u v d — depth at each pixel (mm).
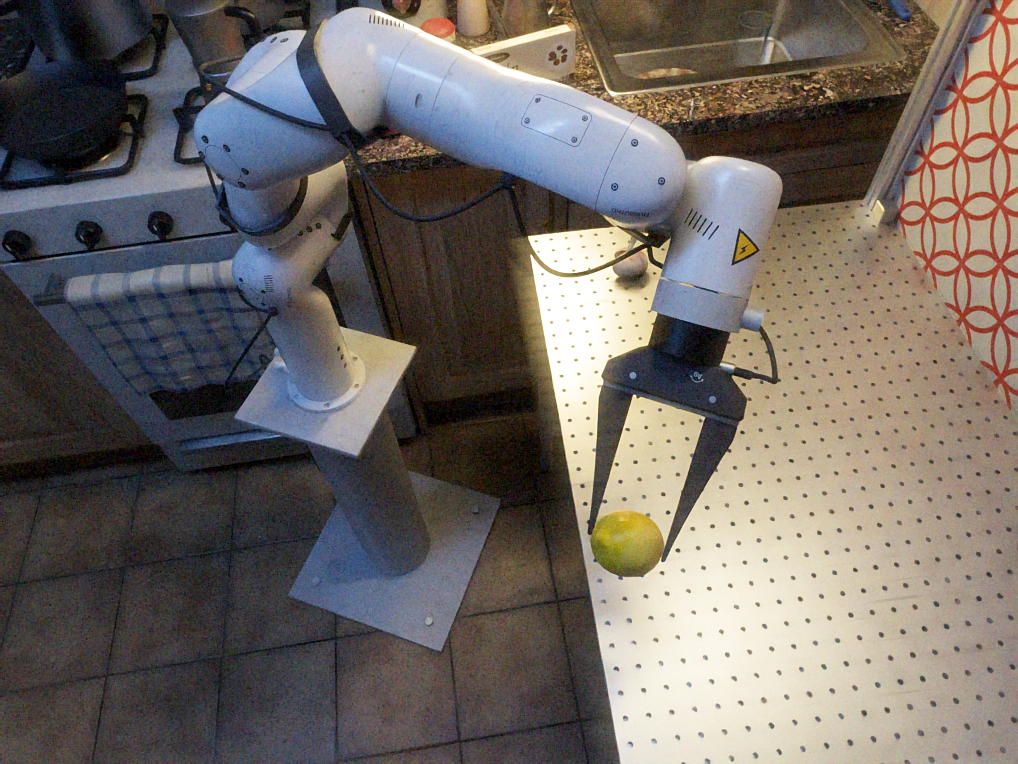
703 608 846
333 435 1113
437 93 581
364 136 578
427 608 1630
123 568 1729
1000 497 911
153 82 1334
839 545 883
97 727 1525
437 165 1184
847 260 1157
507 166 558
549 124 529
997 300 984
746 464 953
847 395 1009
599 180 528
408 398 1774
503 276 1475
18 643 1634
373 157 1167
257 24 1069
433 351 1633
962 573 857
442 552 1706
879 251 1166
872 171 1395
